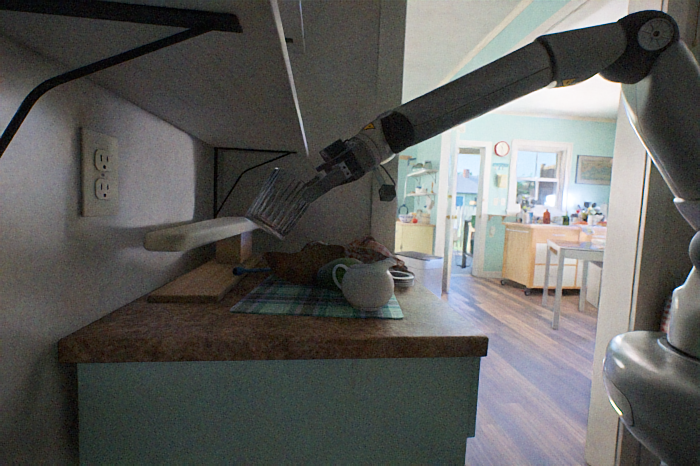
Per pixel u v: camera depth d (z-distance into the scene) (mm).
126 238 500
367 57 1015
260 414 410
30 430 340
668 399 443
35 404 345
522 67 508
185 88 424
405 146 584
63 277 378
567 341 2614
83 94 400
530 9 2213
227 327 424
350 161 500
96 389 385
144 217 549
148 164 556
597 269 3639
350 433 425
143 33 285
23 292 327
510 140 4848
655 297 1180
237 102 476
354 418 424
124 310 471
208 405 401
